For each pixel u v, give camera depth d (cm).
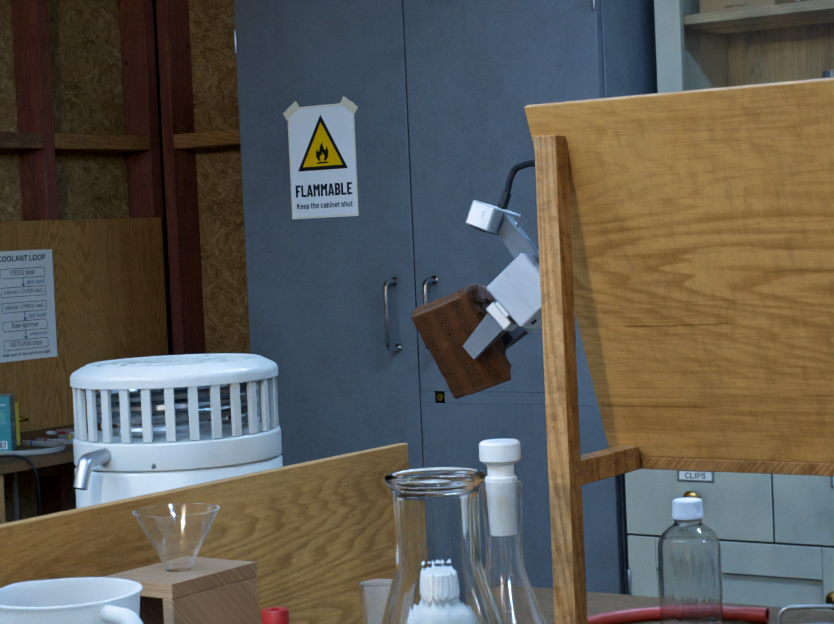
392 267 395.1
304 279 408.8
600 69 365.4
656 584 359.6
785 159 141.9
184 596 155.8
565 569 151.6
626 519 370.4
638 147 148.2
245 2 414.1
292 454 413.4
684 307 152.4
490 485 140.2
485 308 190.2
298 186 408.2
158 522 172.9
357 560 197.9
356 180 399.2
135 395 200.6
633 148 148.5
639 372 157.6
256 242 416.0
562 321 150.5
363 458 199.1
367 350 400.1
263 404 204.4
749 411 153.5
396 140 392.8
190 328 493.6
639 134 147.7
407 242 392.6
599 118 149.0
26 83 459.9
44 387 454.5
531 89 373.3
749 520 347.7
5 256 444.7
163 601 155.1
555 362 151.1
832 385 148.2
